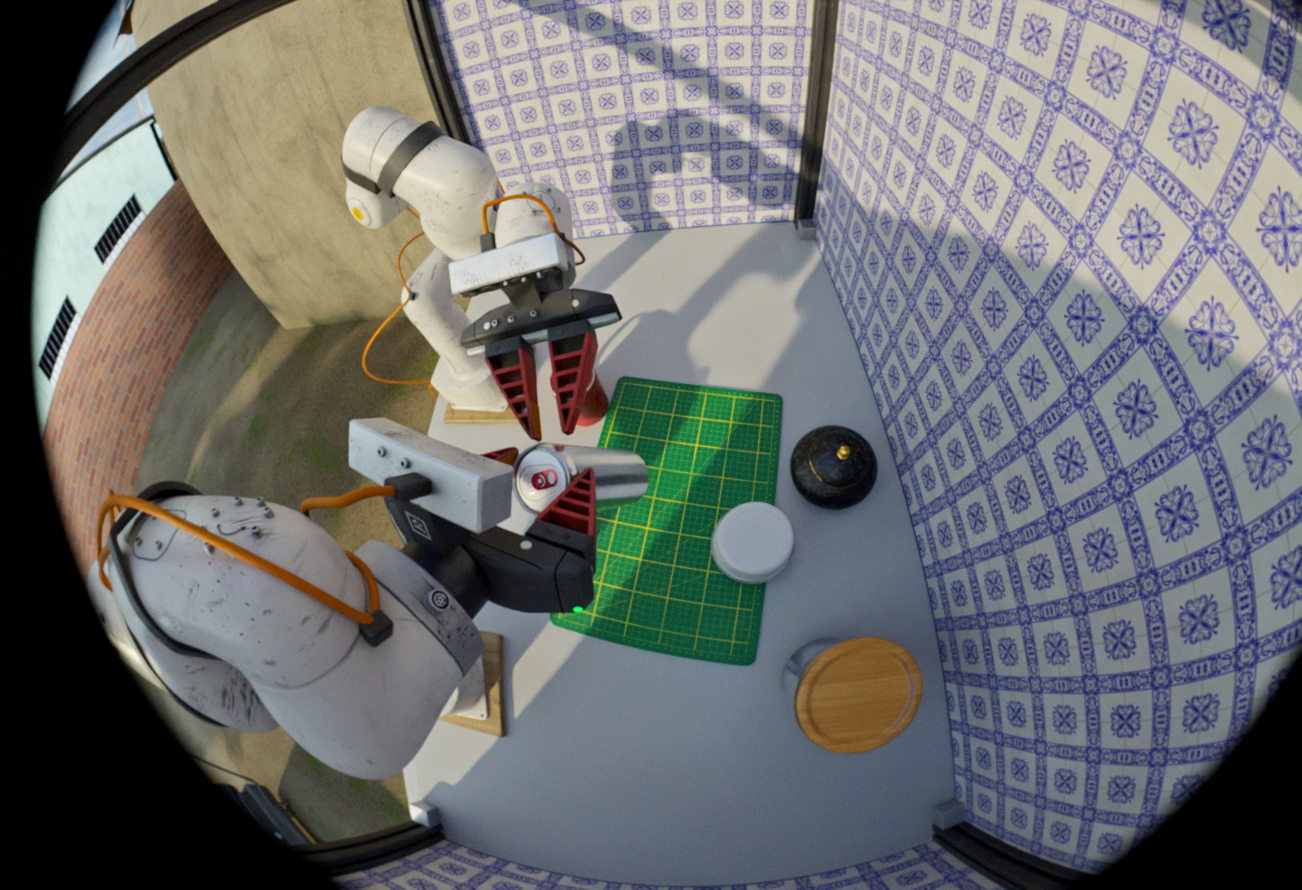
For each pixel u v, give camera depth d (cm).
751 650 44.6
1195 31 7.0
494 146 79.3
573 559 17.2
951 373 45.4
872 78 54.9
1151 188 15.5
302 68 85.8
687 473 62.6
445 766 27.2
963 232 40.4
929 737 32.0
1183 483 12.9
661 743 35.5
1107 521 19.6
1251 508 6.4
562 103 74.5
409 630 10.0
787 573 51.9
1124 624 14.2
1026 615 26.5
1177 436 14.2
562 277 36.3
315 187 128.2
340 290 179.5
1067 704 15.8
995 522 34.9
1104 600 17.3
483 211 28.6
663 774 32.0
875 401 69.7
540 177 87.3
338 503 9.1
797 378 73.7
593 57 67.9
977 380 40.0
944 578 43.8
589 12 60.6
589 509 22.1
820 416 68.5
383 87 105.0
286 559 6.3
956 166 39.4
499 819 22.3
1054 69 21.4
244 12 14.0
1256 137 5.6
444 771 26.5
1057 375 27.4
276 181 118.5
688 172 90.9
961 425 43.2
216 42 52.1
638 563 53.3
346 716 5.1
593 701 39.4
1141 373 18.1
